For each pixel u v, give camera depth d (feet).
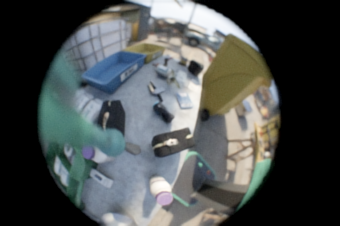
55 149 0.360
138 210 0.455
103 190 0.494
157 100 1.092
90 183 0.484
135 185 0.606
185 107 1.088
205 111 3.612
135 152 0.700
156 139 0.560
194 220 1.435
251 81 1.183
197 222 1.312
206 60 8.076
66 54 1.305
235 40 0.918
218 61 2.105
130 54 1.254
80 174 0.353
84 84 3.520
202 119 3.932
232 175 2.716
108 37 1.955
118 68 1.324
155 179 0.526
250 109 4.286
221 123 4.206
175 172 0.724
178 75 1.456
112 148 0.215
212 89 3.003
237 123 4.568
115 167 0.655
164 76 1.295
